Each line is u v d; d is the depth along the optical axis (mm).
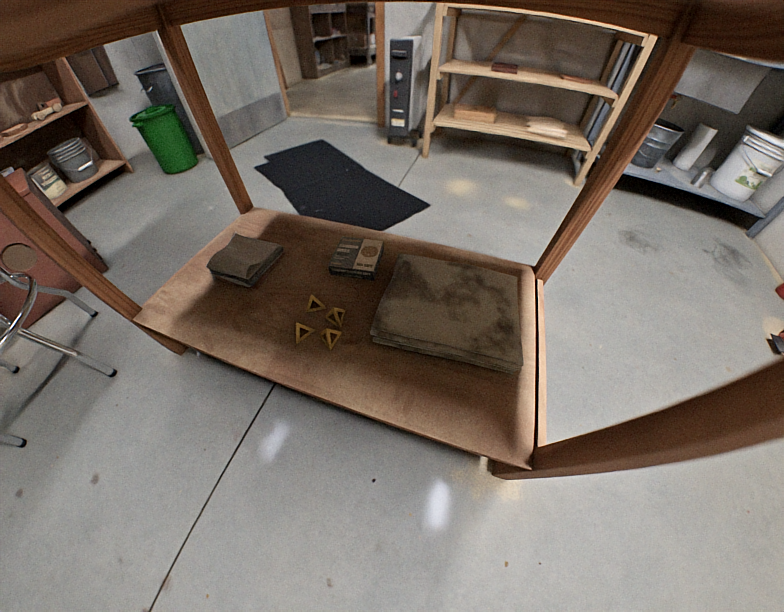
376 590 484
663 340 846
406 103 1531
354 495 592
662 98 348
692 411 193
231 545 522
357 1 392
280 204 1349
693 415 191
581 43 1297
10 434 613
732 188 1224
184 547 512
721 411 168
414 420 489
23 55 292
